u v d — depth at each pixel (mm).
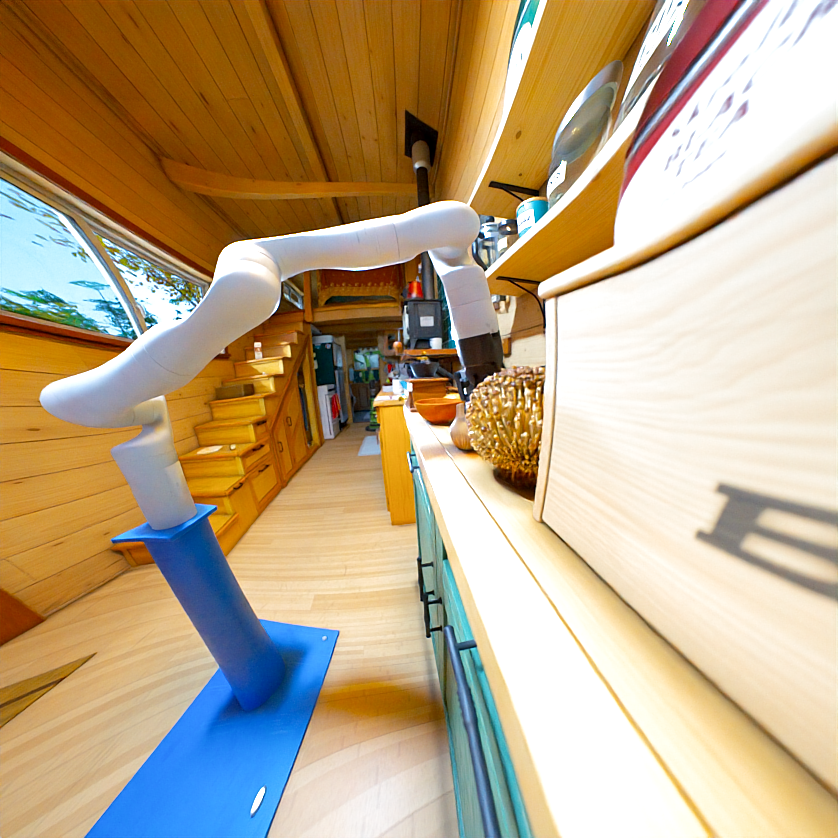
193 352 280
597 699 68
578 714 65
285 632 793
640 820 55
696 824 56
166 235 1394
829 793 63
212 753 520
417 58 1118
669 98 98
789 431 51
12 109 1061
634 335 88
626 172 111
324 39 1185
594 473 124
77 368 981
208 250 1711
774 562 55
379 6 1065
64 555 926
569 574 128
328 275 2911
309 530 1538
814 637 55
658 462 83
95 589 992
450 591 294
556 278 127
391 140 1448
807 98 73
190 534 422
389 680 649
